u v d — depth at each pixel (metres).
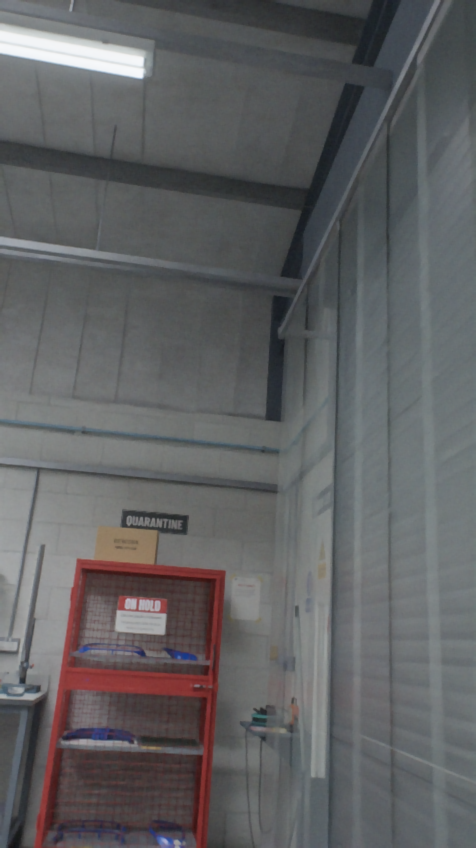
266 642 4.837
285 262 5.371
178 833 4.234
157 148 4.604
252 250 5.474
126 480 5.046
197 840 3.808
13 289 5.516
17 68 4.122
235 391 5.520
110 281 5.671
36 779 4.360
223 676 4.722
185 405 5.429
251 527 5.079
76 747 3.912
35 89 4.231
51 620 4.666
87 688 3.961
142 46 2.457
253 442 5.292
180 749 4.012
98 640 4.672
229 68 4.054
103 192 4.985
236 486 5.109
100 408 5.190
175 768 4.499
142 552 4.424
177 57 4.006
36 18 2.424
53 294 5.556
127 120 4.414
